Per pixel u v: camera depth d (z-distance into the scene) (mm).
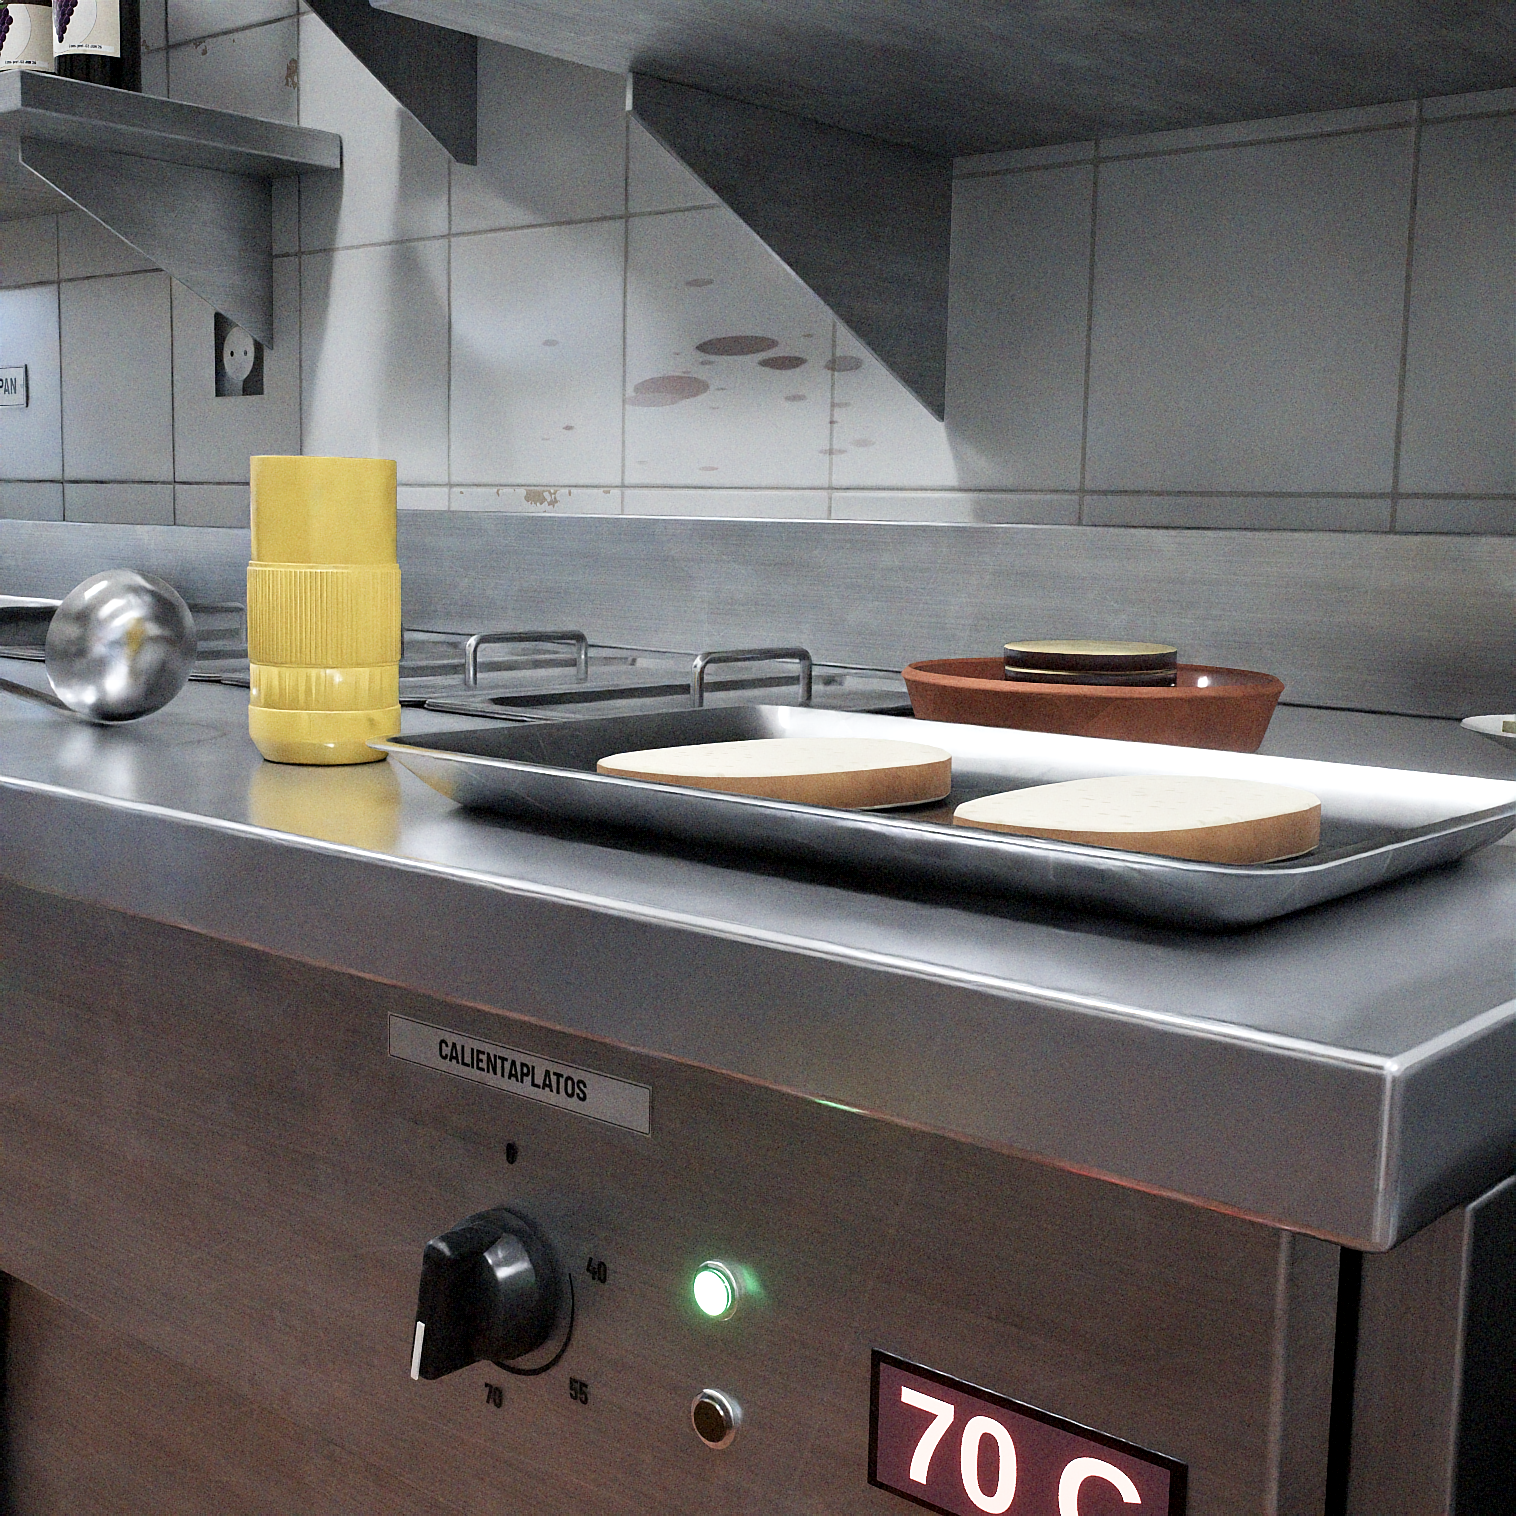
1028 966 434
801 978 458
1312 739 924
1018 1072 419
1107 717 802
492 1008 532
